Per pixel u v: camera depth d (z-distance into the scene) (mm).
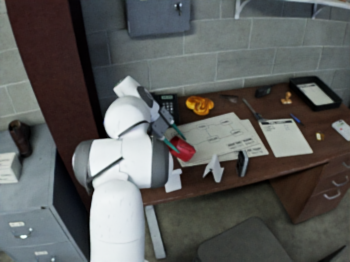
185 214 1930
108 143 585
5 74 1341
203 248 1244
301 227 1791
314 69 1827
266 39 1585
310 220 1827
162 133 1101
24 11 737
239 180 1218
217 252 1229
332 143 1374
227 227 1838
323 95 1715
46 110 1041
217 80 1712
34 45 833
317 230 1757
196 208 1965
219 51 1580
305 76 1793
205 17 1416
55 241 1376
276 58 1693
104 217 494
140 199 532
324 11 1518
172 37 1454
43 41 833
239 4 1394
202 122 1523
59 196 1320
